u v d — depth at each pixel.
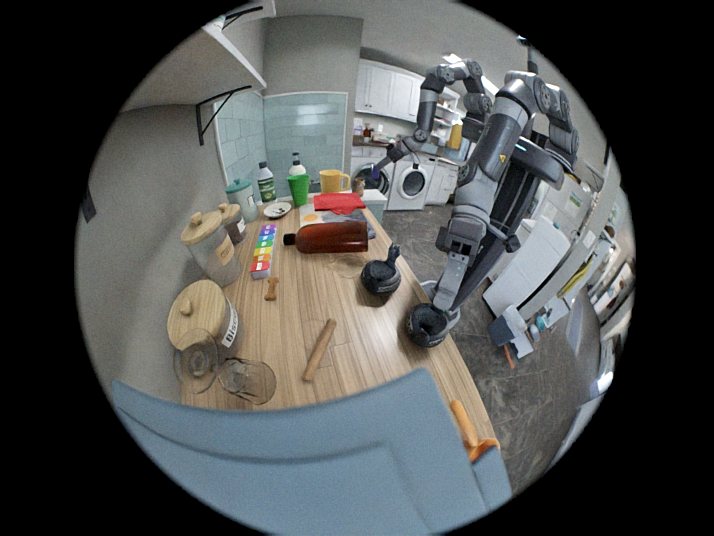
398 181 2.121
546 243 0.678
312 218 0.509
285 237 0.389
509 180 0.463
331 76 0.771
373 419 0.055
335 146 1.273
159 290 0.161
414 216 2.462
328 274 0.359
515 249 0.184
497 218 0.586
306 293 0.321
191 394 0.134
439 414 0.055
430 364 0.235
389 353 0.250
